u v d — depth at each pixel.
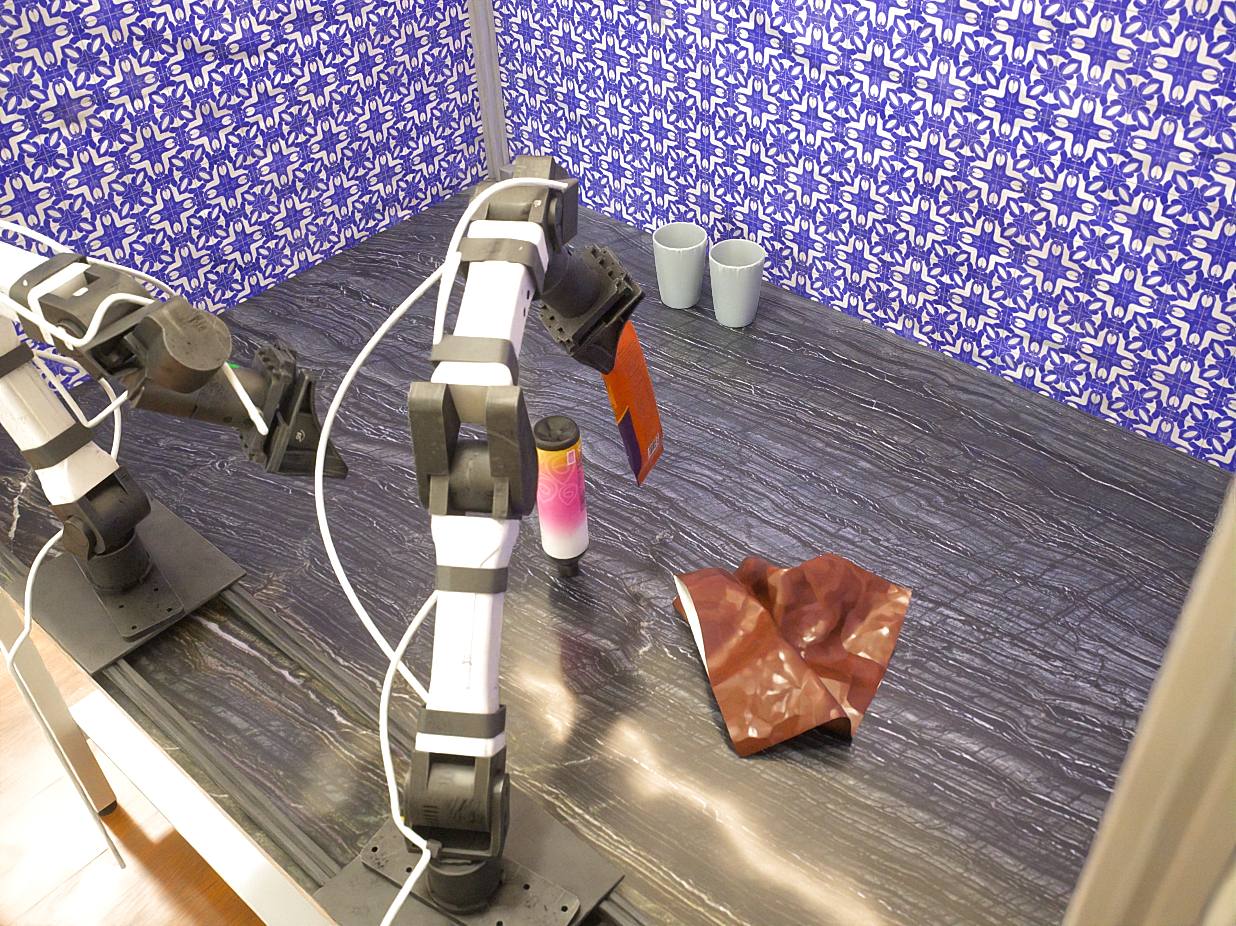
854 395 1.623
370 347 1.076
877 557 1.387
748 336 1.740
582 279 1.185
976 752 1.177
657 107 1.823
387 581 1.389
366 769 1.191
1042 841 1.100
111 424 1.640
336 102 1.844
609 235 1.979
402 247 1.976
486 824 0.974
